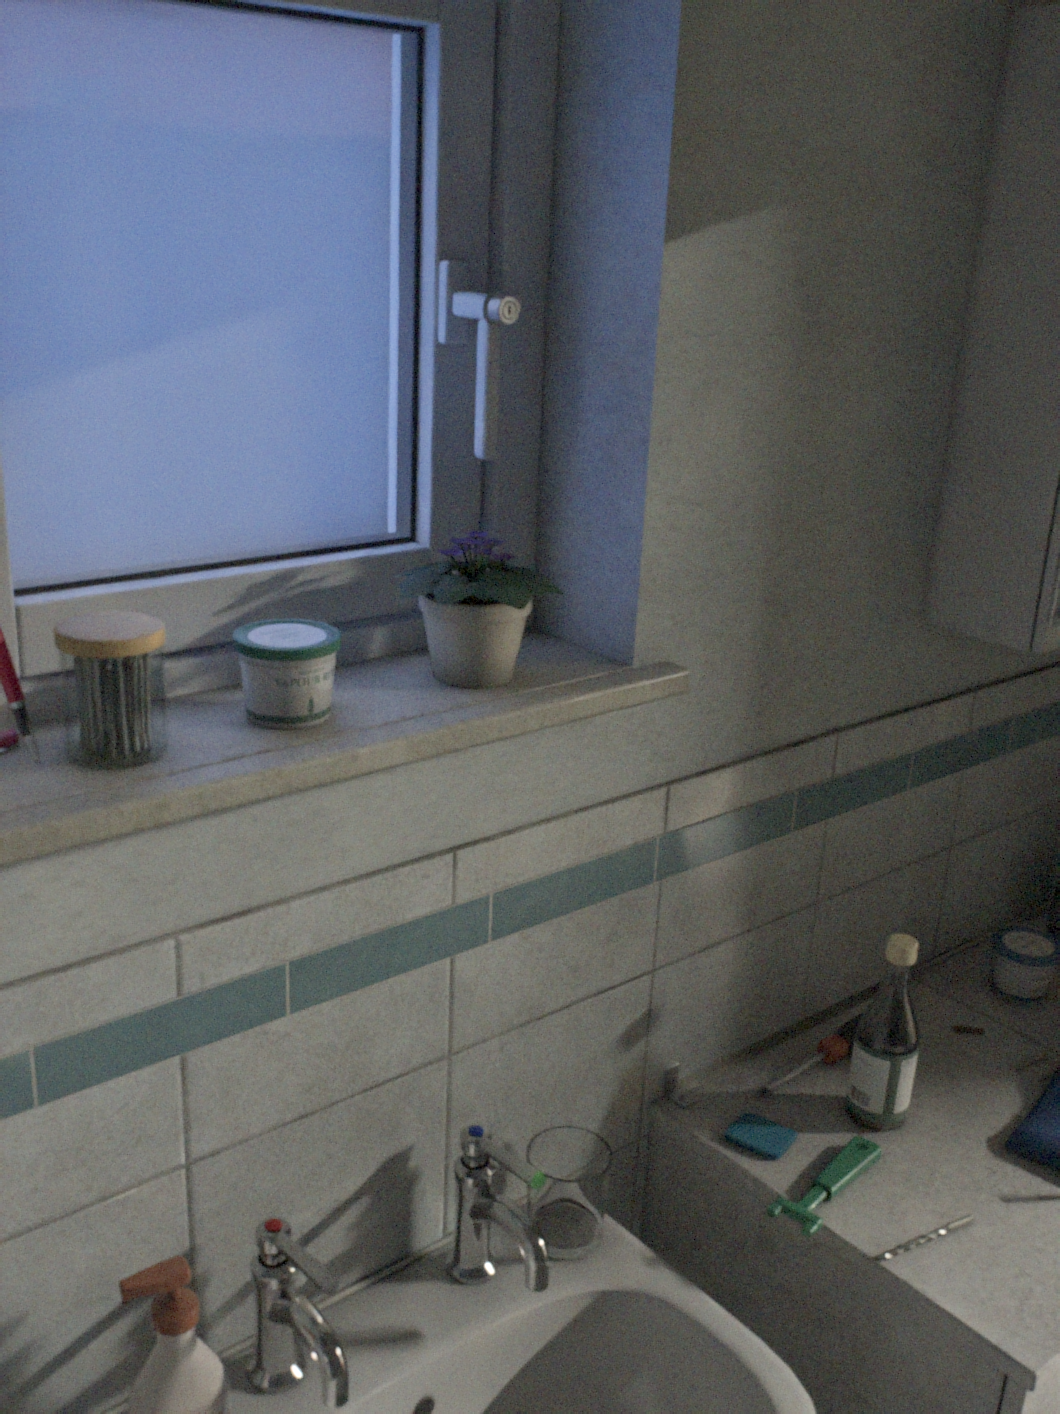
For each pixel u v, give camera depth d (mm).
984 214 1380
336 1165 1189
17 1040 959
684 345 1181
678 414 1200
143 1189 1065
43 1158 1000
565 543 1296
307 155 1107
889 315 1342
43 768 976
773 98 1163
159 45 1010
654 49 1102
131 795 941
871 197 1277
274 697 1055
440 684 1182
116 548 1101
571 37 1169
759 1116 1425
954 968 1741
